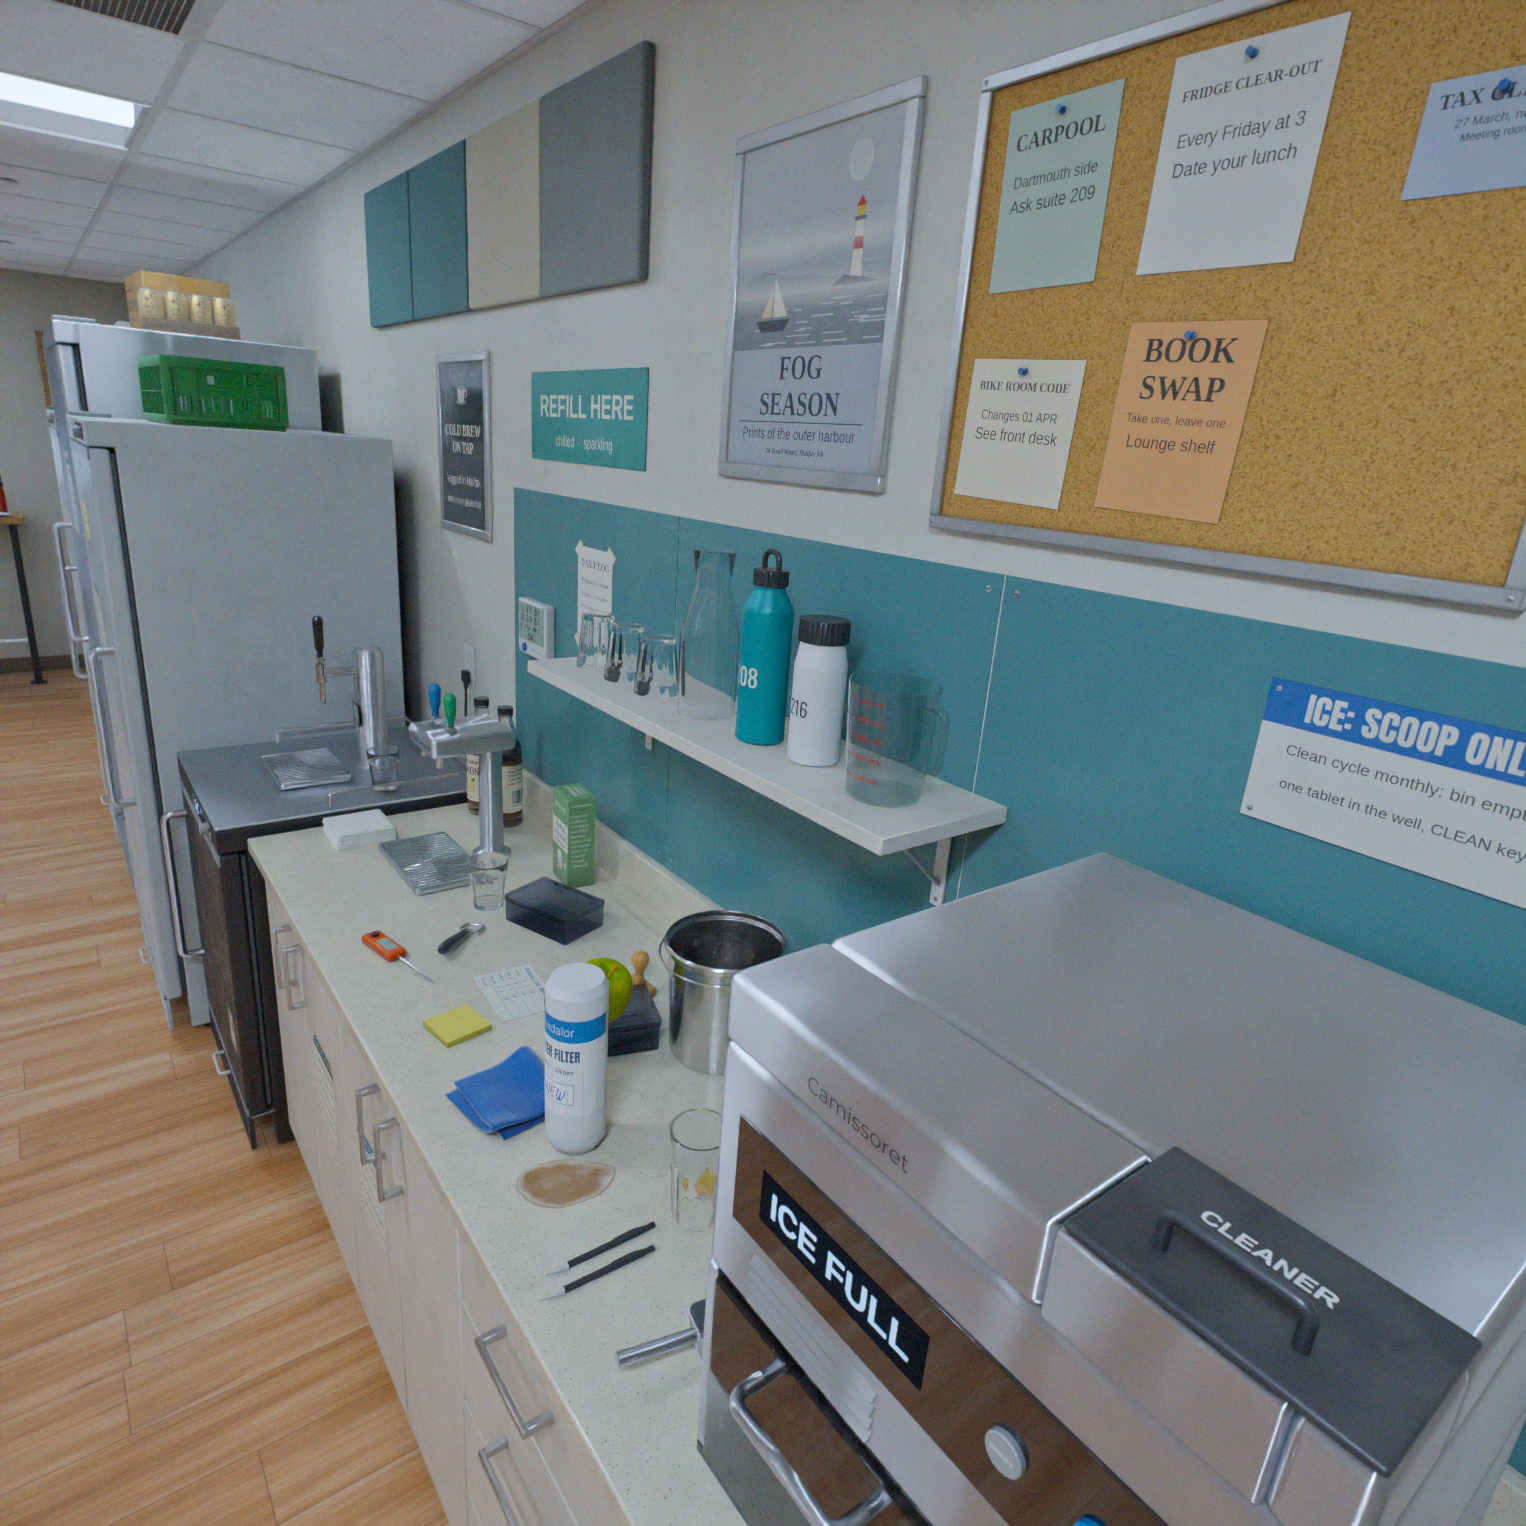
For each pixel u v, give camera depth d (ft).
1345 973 2.576
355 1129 5.565
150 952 10.156
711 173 4.906
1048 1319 1.676
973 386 3.716
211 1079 8.640
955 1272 1.852
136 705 8.154
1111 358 3.247
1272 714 2.998
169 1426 5.673
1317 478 2.785
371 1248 5.659
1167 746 3.308
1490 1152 1.907
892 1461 2.097
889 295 4.003
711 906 5.761
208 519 8.070
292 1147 7.907
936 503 3.924
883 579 4.299
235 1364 6.071
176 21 6.157
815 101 4.249
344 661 9.073
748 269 4.732
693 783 5.826
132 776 8.388
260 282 13.084
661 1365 3.192
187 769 7.899
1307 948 2.701
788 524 4.789
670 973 4.683
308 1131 6.970
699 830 5.844
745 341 4.826
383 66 6.738
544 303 6.553
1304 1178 1.797
